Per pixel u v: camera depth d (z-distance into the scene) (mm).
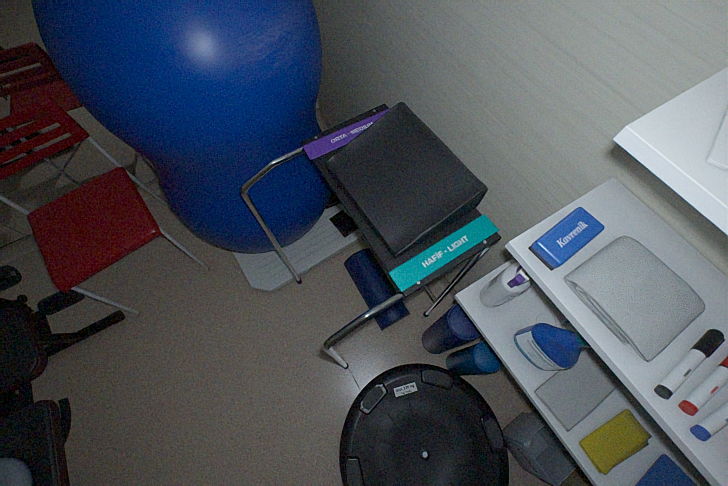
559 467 1124
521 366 768
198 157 829
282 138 907
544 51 583
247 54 683
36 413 980
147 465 1282
